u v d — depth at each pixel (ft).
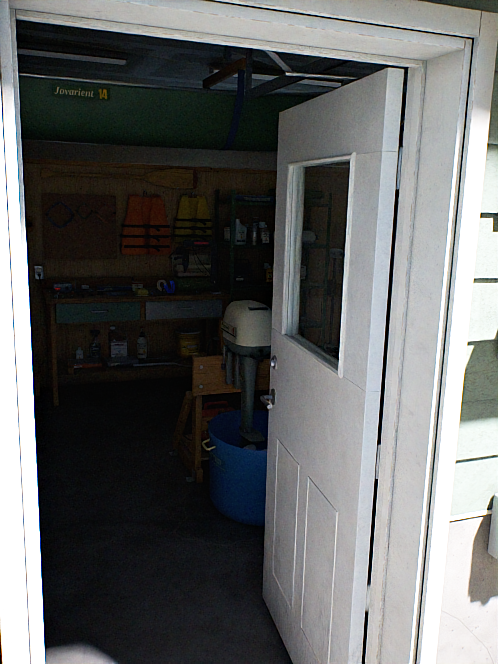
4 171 3.506
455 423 5.029
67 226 18.232
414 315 5.141
